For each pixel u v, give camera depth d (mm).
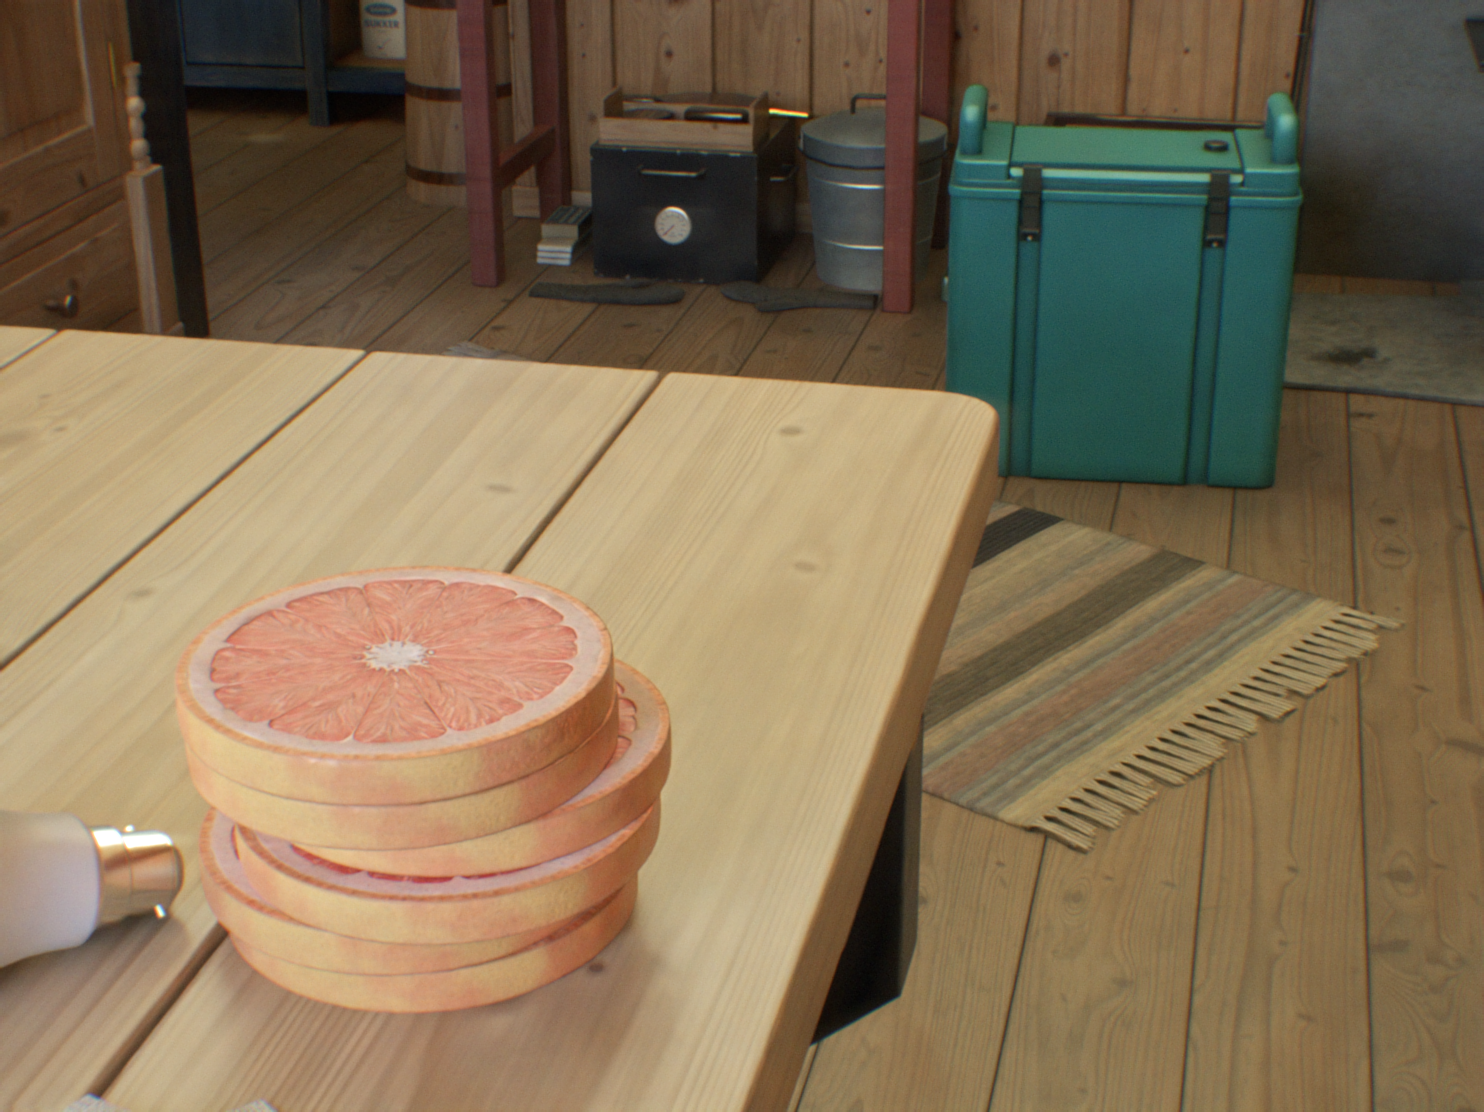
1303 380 3128
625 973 550
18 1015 535
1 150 2752
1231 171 2655
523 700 527
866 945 787
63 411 916
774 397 924
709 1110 501
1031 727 2221
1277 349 2721
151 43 3124
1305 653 2365
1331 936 1893
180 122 3230
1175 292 2708
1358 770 2151
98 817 620
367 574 592
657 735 560
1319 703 2277
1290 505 2750
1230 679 2312
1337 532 2673
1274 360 2726
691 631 724
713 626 727
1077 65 3655
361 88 4573
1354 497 2771
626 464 857
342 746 507
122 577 766
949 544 788
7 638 723
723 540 791
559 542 790
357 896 516
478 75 3455
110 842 557
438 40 3941
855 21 3709
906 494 828
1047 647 2383
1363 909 1930
